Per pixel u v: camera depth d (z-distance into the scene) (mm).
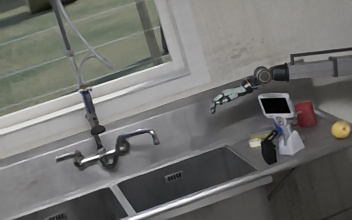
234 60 4289
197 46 4233
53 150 4120
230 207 3743
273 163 3812
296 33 4335
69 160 4142
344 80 4429
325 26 4361
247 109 4291
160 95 4232
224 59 4277
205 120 4254
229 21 4252
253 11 4270
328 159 4480
